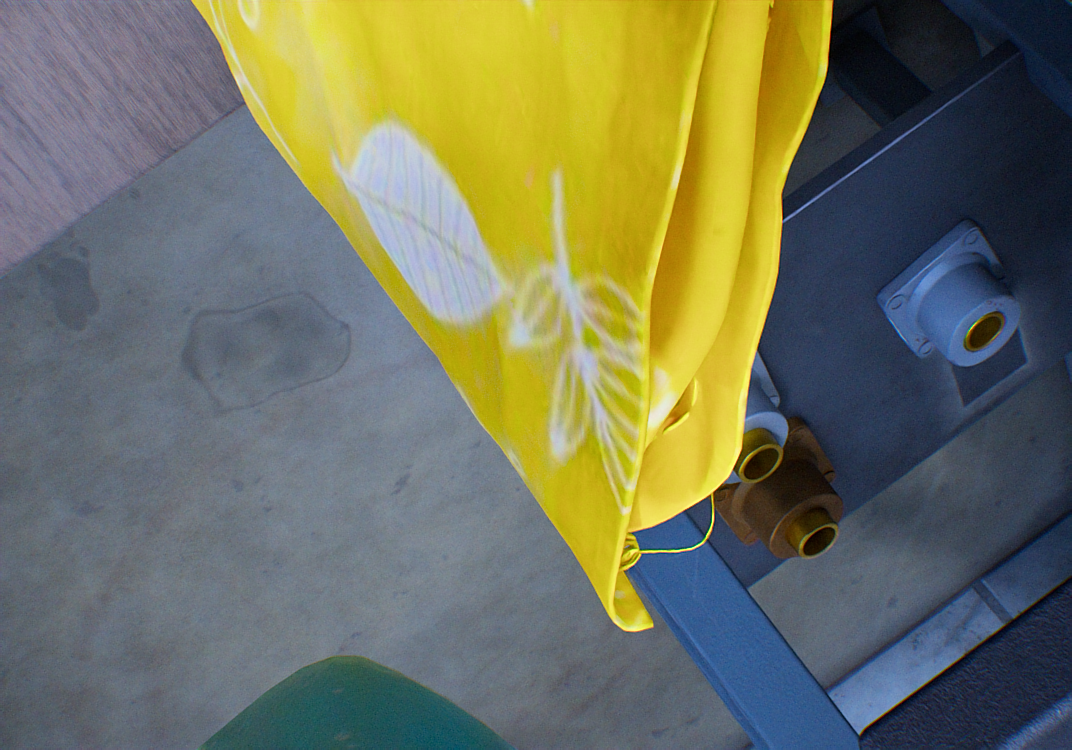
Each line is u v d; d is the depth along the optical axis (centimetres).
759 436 129.3
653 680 220.5
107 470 162.3
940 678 48.4
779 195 18.2
